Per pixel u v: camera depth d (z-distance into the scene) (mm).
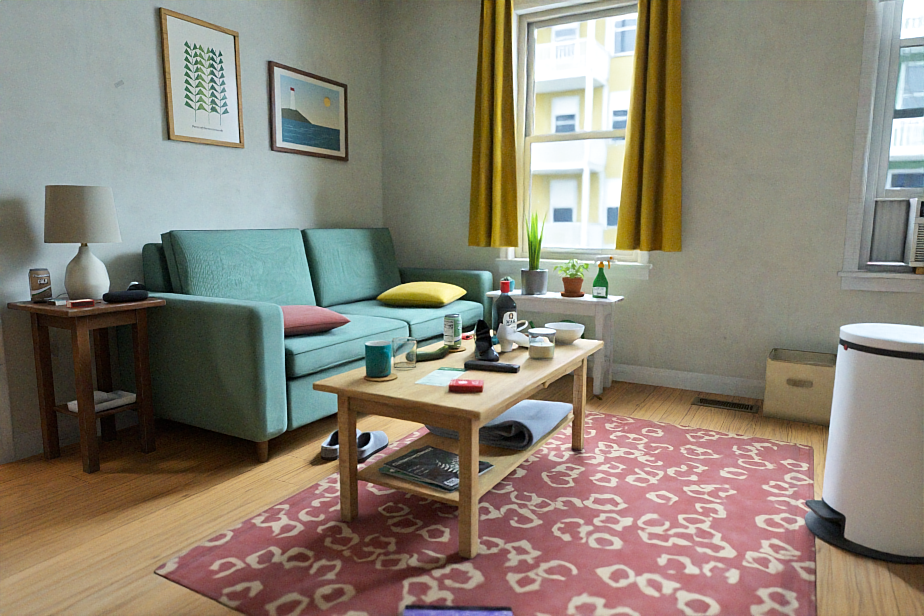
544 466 2257
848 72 2807
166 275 2633
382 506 1936
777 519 1861
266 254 2934
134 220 2654
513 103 3544
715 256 3182
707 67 3091
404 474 1812
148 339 2450
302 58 3440
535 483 2110
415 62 3917
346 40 3746
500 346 2292
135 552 1670
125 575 1561
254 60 3151
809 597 1476
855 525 1694
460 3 3713
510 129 3601
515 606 1434
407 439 2534
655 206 3259
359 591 1490
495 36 3462
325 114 3613
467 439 1589
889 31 2775
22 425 2328
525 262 3664
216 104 2955
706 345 3258
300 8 3399
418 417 1668
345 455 1807
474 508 1625
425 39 3861
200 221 2942
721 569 1590
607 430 2651
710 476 2174
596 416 2842
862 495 1674
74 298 2269
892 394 1601
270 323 2199
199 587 1507
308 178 3551
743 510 1918
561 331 2279
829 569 1600
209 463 2285
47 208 2190
